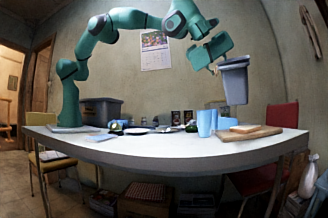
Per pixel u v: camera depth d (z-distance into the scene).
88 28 0.609
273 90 0.691
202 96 0.999
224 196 0.753
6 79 2.994
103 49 1.477
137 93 1.238
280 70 0.658
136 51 1.303
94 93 1.439
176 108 1.078
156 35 1.236
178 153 0.300
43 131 0.557
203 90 1.002
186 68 1.086
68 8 1.987
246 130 0.287
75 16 1.835
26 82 2.262
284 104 0.399
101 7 1.617
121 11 0.569
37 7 1.968
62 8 2.091
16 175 1.069
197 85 1.029
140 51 1.286
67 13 1.964
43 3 1.920
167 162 0.278
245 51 0.860
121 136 0.594
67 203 0.909
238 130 0.327
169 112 1.097
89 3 1.748
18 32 2.084
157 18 0.593
